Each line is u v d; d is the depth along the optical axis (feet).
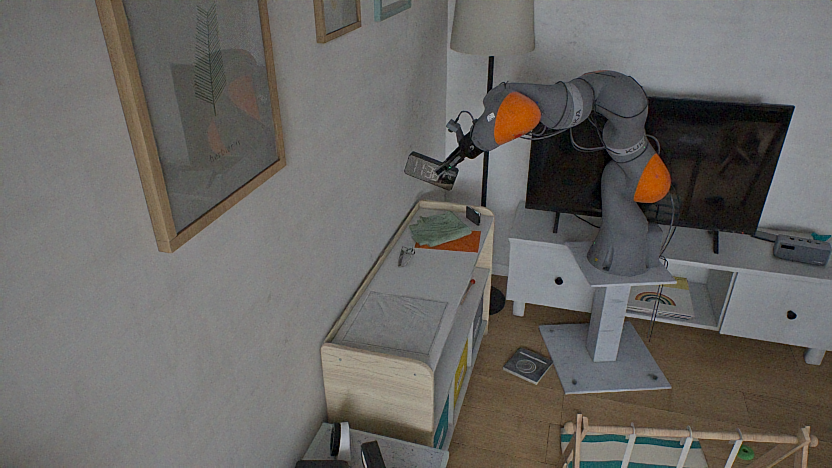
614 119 5.941
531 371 8.032
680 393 7.722
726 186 7.783
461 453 6.890
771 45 7.520
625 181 6.818
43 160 2.394
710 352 8.438
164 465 3.437
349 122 5.463
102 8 2.535
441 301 6.109
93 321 2.765
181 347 3.446
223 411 3.989
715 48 7.717
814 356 8.097
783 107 7.155
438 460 5.044
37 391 2.513
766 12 7.368
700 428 7.195
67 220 2.547
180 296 3.374
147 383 3.196
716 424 7.249
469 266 6.719
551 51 8.324
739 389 7.778
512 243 8.462
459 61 8.766
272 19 3.937
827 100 7.628
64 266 2.564
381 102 6.242
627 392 7.746
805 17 7.276
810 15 7.252
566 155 8.210
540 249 8.377
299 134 4.530
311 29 4.494
